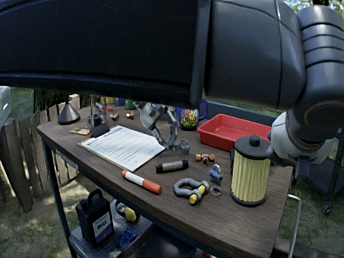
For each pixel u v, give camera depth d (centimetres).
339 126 13.1
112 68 13.1
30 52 13.7
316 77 11.5
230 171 65.9
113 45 12.7
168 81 12.8
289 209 178.5
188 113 89.7
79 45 13.0
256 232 43.7
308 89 12.0
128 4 11.8
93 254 111.6
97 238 114.4
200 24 11.3
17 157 157.5
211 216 49.4
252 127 87.8
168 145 72.4
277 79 12.0
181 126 94.0
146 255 114.0
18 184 160.2
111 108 116.2
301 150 21.1
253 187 50.0
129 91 13.4
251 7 11.6
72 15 12.5
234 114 96.6
